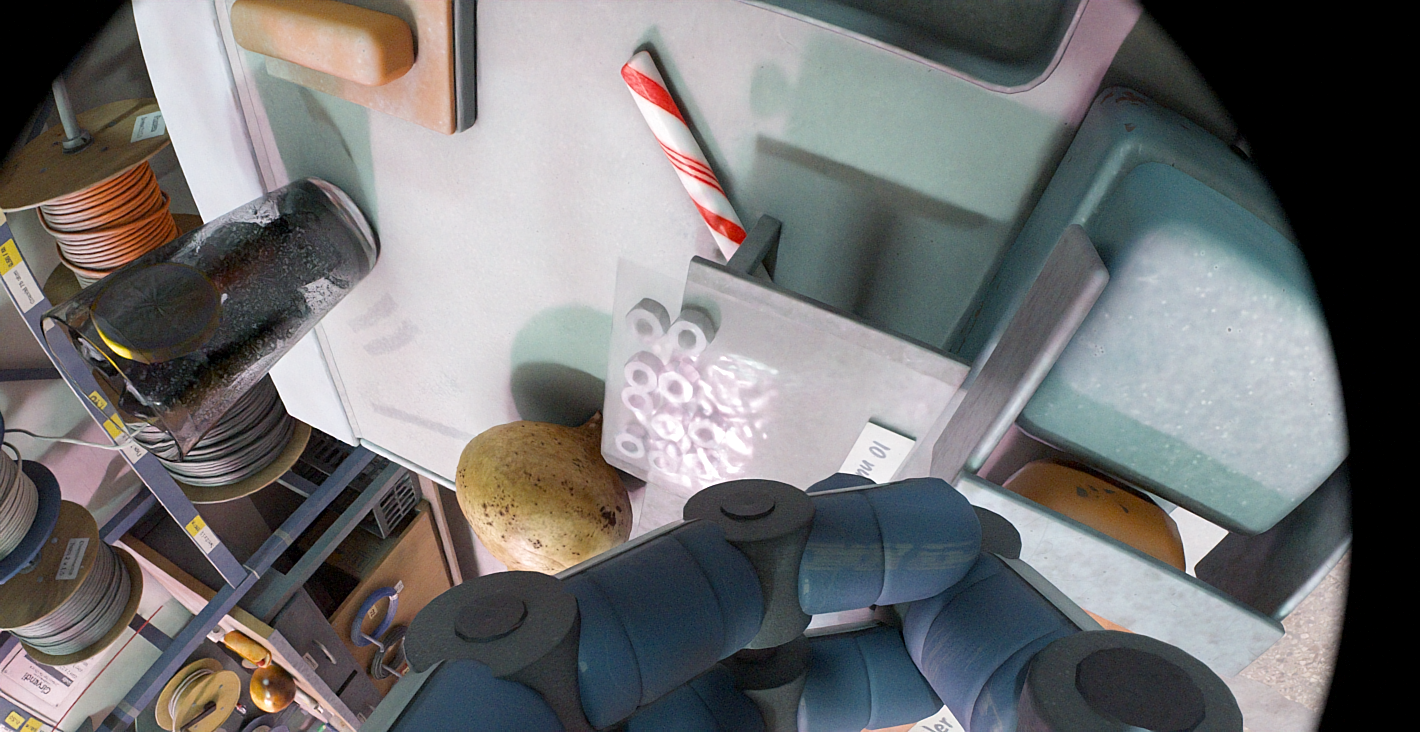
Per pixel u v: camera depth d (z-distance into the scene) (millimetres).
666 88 203
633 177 238
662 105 202
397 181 291
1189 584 121
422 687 53
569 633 58
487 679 54
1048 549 131
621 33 199
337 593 2344
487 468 312
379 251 334
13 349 1087
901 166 192
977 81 141
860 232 215
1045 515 127
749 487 81
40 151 846
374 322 384
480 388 385
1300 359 95
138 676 1764
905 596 76
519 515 305
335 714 1917
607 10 195
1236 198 111
